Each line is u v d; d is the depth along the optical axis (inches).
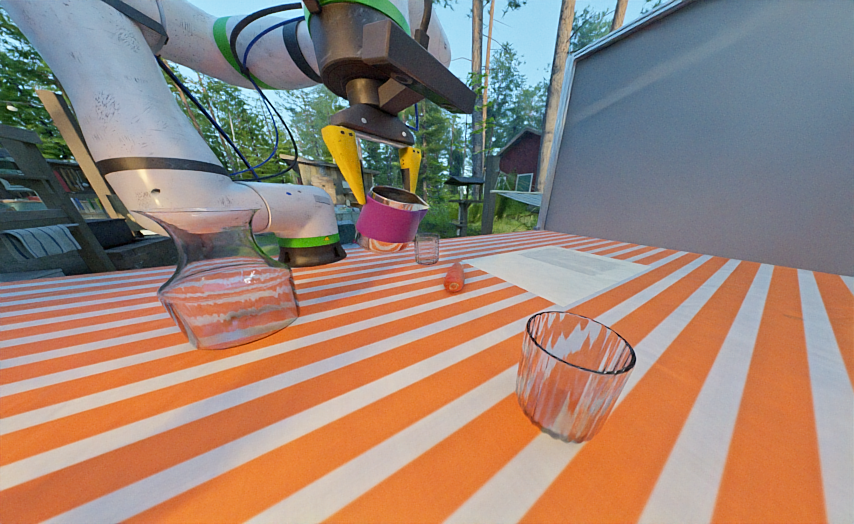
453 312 12.29
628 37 29.69
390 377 7.77
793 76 20.36
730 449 5.69
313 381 7.55
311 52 13.32
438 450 5.55
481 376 7.89
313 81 15.65
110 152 10.57
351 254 24.26
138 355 8.60
